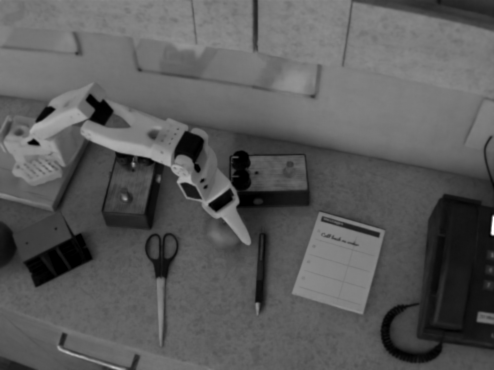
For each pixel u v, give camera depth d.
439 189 0.855
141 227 0.828
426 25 0.344
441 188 0.856
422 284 0.756
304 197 0.825
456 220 0.711
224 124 0.925
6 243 0.761
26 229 0.745
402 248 0.801
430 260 0.738
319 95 0.810
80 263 0.799
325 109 0.832
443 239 0.739
